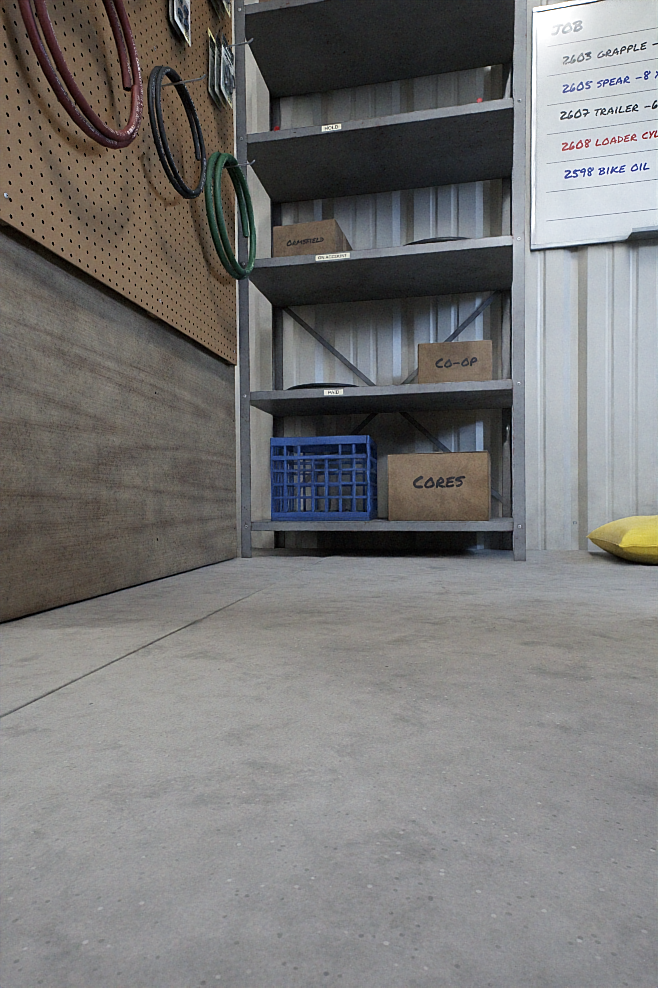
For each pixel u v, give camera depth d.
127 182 1.319
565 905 0.299
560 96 2.228
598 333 2.221
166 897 0.306
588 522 2.232
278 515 2.064
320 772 0.440
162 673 0.694
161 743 0.496
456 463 1.972
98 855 0.343
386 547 2.376
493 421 2.307
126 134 1.183
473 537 2.312
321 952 0.269
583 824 0.371
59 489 1.118
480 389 1.896
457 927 0.284
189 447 1.671
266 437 2.468
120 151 1.294
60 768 0.453
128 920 0.291
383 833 0.361
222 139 1.873
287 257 2.013
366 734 0.509
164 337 1.532
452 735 0.506
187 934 0.281
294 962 0.263
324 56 2.221
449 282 2.188
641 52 2.176
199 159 1.569
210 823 0.374
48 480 1.089
